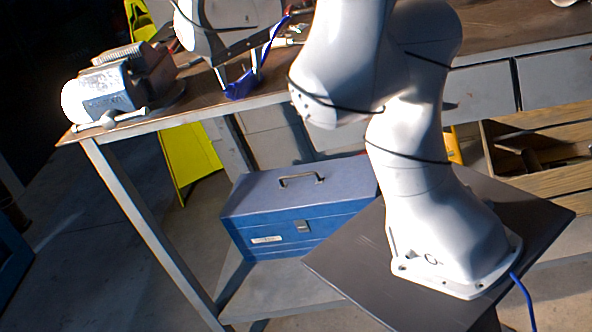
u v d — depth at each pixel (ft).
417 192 2.490
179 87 3.523
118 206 7.368
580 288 5.437
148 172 8.041
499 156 6.144
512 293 5.478
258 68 3.380
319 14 1.947
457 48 2.411
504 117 5.861
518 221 2.948
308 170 5.329
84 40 11.155
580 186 5.108
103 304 5.741
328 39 1.932
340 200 4.895
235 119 5.893
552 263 4.969
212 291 5.828
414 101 2.352
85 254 6.524
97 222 7.094
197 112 3.463
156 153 8.496
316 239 5.144
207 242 6.530
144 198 7.464
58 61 11.822
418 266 2.710
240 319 4.726
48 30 10.690
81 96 2.891
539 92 3.869
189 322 5.465
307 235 5.105
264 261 5.252
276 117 5.986
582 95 3.948
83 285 6.028
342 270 2.776
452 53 2.381
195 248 6.455
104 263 6.347
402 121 2.380
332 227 5.076
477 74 3.699
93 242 6.723
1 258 5.932
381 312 2.531
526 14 3.880
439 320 2.466
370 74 2.019
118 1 11.853
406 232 2.580
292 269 5.131
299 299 4.810
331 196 4.954
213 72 3.781
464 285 2.586
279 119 6.008
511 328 5.132
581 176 5.039
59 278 6.159
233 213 4.893
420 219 2.541
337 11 1.894
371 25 1.930
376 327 5.276
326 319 5.402
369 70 2.008
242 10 2.484
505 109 3.901
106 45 11.862
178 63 4.050
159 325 5.444
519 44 3.507
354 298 2.615
